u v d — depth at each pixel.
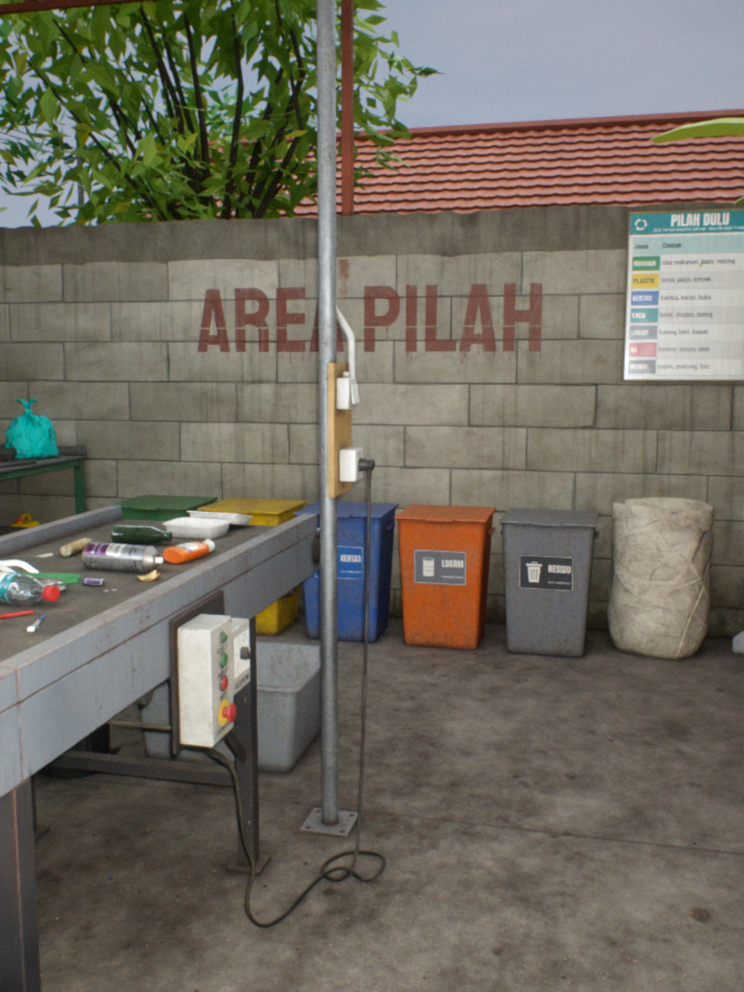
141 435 5.151
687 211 4.350
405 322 4.734
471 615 4.327
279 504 4.685
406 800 2.853
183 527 2.718
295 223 4.797
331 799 2.677
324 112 2.426
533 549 4.206
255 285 4.891
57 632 1.758
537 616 4.257
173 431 5.104
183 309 5.000
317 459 4.935
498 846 2.581
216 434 5.049
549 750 3.225
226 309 4.946
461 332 4.676
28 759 1.457
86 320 5.140
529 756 3.176
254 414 4.983
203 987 1.995
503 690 3.820
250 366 4.954
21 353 5.257
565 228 4.495
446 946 2.137
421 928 2.205
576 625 4.218
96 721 1.653
